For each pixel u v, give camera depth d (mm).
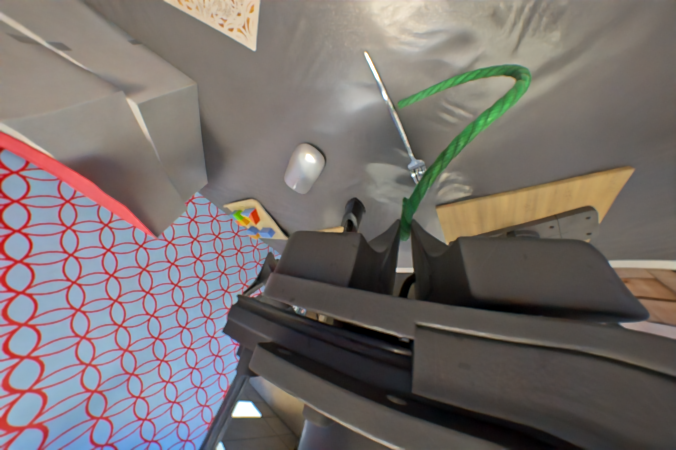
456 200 242
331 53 159
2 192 251
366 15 128
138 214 271
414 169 229
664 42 85
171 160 284
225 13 153
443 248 65
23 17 137
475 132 81
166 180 295
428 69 143
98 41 167
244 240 634
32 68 127
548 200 180
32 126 114
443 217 266
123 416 310
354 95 184
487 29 107
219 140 313
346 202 331
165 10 161
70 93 133
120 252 373
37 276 265
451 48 126
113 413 300
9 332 238
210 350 483
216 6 148
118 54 176
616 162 129
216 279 538
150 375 366
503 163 179
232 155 336
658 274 774
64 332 277
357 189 295
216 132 299
